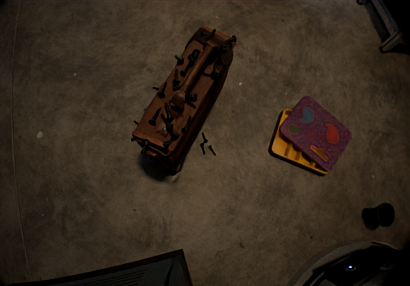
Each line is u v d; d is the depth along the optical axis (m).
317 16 0.984
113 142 0.818
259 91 0.876
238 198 0.772
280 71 0.900
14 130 0.826
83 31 0.945
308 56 0.922
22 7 0.996
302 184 0.786
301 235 0.741
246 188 0.781
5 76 0.889
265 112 0.853
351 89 0.887
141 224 0.747
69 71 0.892
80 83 0.878
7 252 0.707
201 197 0.772
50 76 0.886
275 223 0.752
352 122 0.849
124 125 0.834
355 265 0.562
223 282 0.703
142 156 0.806
